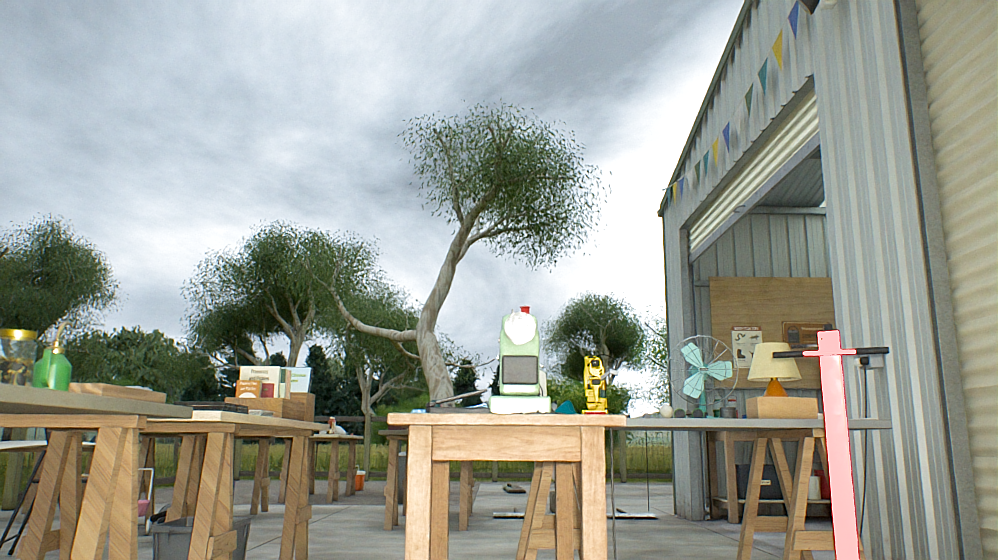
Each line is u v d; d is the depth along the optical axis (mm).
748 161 5832
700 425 3073
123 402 1947
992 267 2897
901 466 3328
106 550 4729
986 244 2924
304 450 4063
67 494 2906
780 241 7985
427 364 27726
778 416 3119
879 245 3540
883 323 3469
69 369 1831
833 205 3987
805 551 3564
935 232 3172
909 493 3281
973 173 3008
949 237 3176
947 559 3003
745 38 5441
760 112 5116
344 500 9069
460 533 5757
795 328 7702
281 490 8708
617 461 22465
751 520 3592
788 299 7768
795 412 3121
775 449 3663
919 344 3213
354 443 10068
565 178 28203
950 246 3170
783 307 7750
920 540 3194
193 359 41700
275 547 4915
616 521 6748
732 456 6768
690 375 3755
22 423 2083
